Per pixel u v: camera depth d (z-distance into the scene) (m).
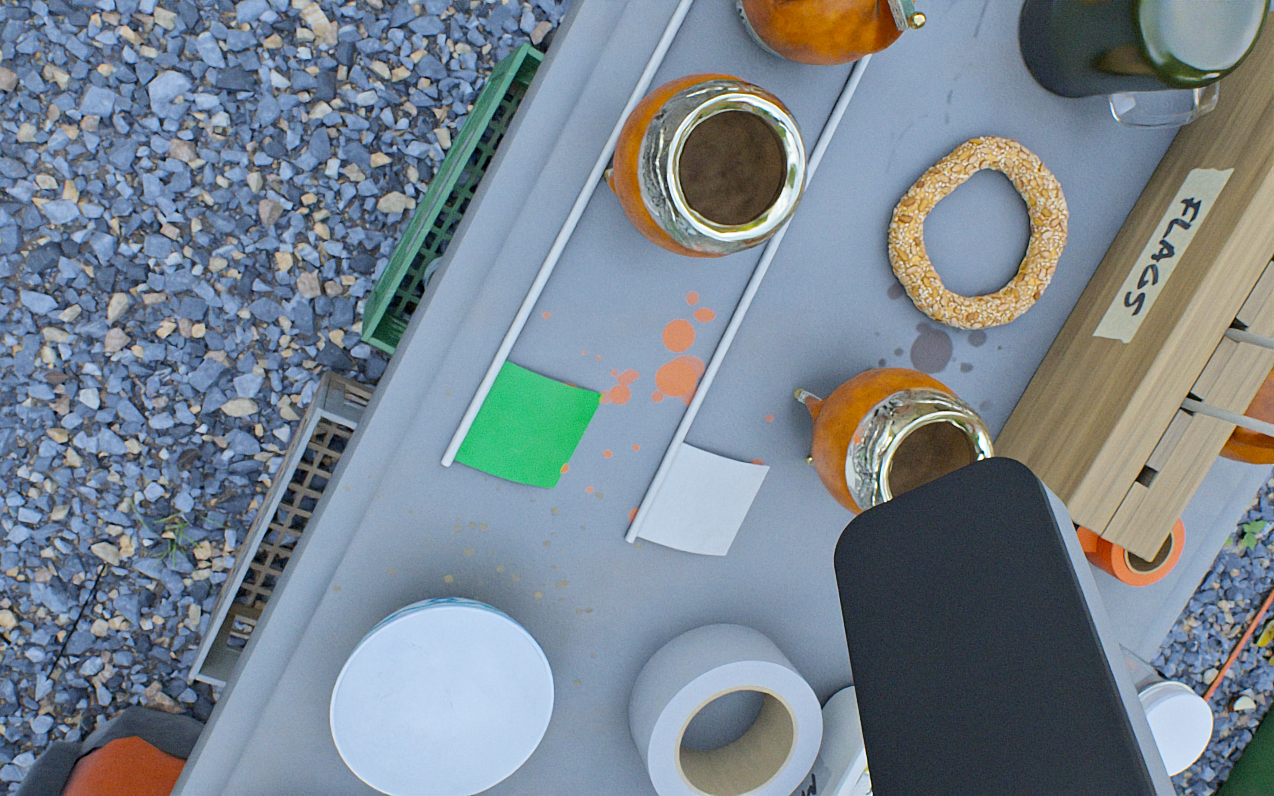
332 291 1.212
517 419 0.539
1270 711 1.837
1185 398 0.556
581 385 0.548
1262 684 1.818
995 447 0.626
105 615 1.250
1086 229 0.606
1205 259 0.542
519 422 0.540
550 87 0.502
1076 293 0.617
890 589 0.091
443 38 1.174
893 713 0.084
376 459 0.530
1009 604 0.081
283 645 0.544
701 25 0.513
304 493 1.257
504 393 0.534
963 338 0.604
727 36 0.518
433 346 0.521
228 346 1.201
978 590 0.084
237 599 1.283
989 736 0.077
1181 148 0.595
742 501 0.592
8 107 1.078
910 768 0.080
